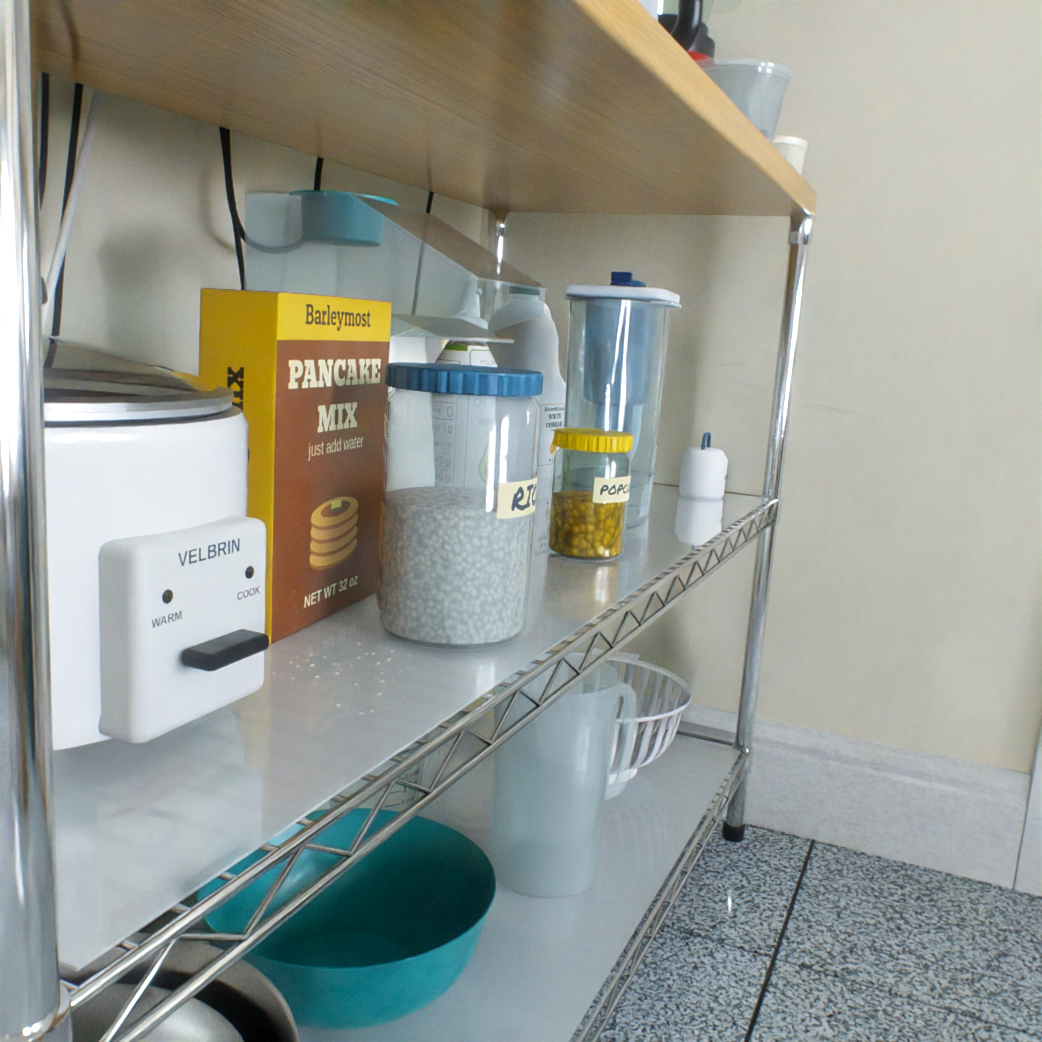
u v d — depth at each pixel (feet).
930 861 4.600
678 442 4.851
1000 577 4.358
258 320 1.911
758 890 4.324
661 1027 3.421
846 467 4.552
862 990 3.689
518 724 1.943
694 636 4.962
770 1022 3.482
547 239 4.967
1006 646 4.389
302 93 2.534
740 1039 3.386
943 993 3.700
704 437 4.246
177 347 3.278
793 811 4.828
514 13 1.784
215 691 1.475
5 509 0.819
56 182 2.771
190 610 1.402
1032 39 4.016
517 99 2.449
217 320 1.939
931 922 4.162
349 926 3.059
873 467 4.504
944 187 4.223
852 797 4.703
